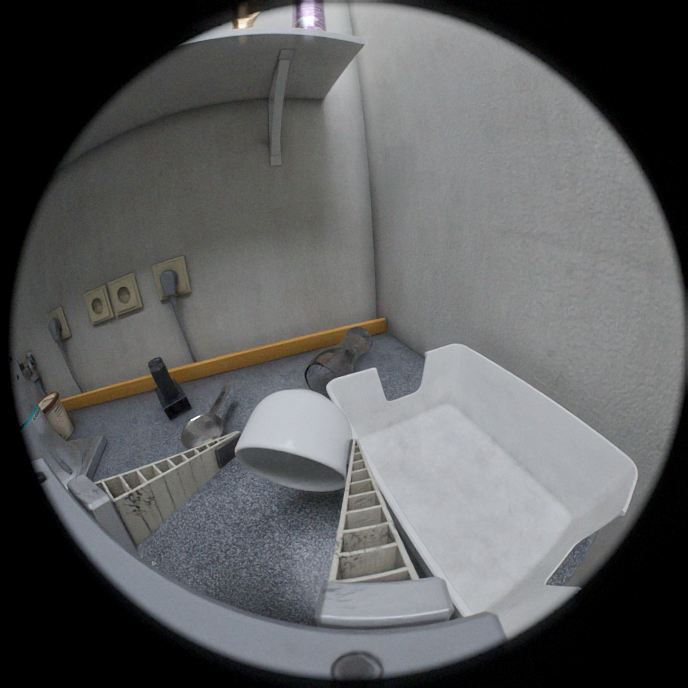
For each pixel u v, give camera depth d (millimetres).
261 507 195
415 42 152
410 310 473
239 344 505
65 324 265
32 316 190
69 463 134
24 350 183
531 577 76
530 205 179
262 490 216
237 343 502
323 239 491
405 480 219
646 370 87
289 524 179
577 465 129
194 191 335
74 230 215
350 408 265
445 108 208
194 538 145
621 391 117
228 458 119
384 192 433
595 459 111
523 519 140
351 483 82
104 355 353
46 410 159
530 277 212
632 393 103
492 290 273
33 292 178
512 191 192
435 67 168
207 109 255
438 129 242
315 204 451
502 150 175
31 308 183
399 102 276
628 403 107
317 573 132
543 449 173
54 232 177
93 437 217
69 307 266
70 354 294
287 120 339
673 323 54
